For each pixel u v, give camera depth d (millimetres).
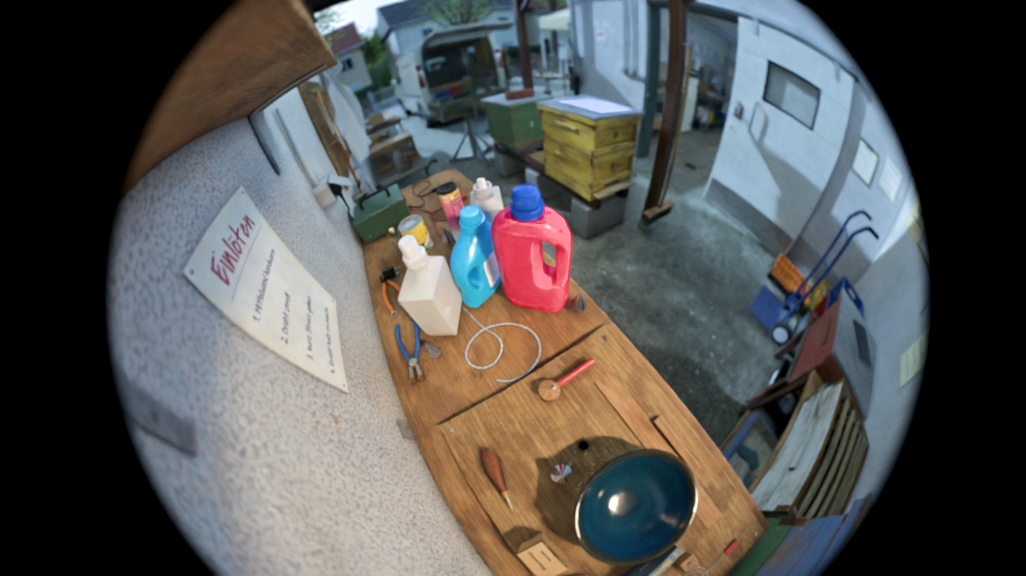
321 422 222
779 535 142
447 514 341
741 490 278
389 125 2614
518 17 1381
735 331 1315
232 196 167
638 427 397
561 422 429
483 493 364
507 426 436
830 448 218
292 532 80
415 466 375
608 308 1551
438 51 3941
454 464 414
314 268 395
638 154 2654
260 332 182
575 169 1558
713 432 1007
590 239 1912
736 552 178
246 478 76
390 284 688
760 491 357
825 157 661
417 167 2247
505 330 573
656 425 387
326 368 293
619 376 464
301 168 453
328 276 449
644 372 460
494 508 346
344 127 1185
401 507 250
